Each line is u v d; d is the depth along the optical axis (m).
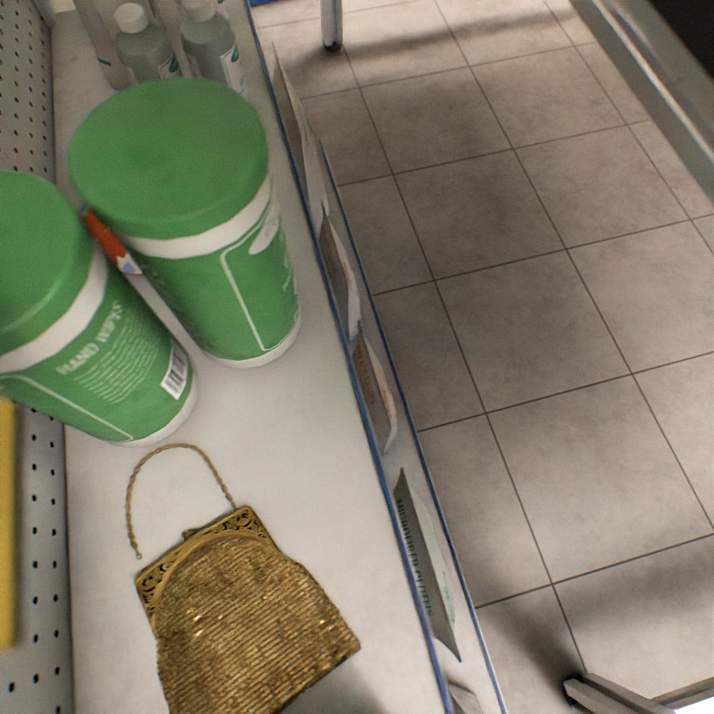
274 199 0.325
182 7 0.537
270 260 0.342
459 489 0.853
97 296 0.275
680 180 1.125
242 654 0.362
